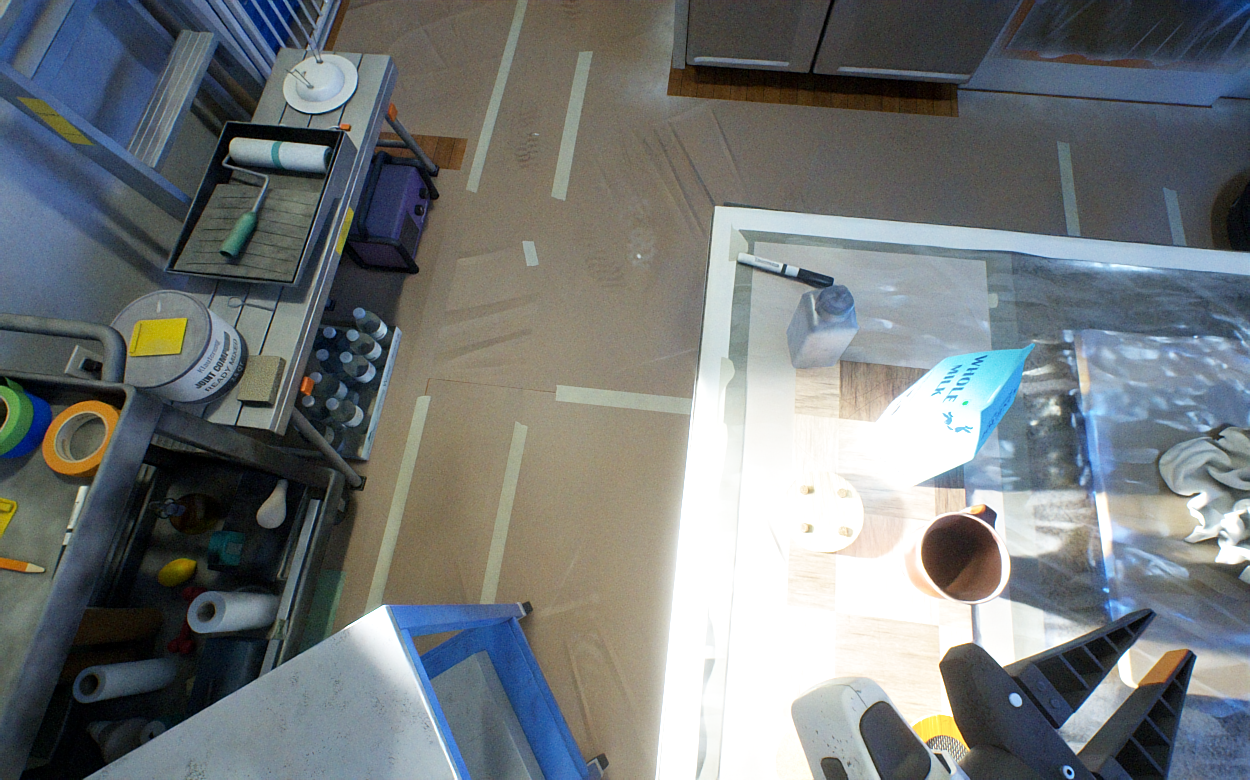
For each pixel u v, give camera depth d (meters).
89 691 1.285
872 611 0.742
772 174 2.040
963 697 0.303
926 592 0.685
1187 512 0.753
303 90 1.533
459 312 1.912
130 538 1.515
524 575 1.650
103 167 1.356
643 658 1.574
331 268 1.438
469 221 2.019
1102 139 2.045
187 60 1.413
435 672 1.375
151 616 1.470
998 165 2.023
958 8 1.759
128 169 1.298
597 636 1.594
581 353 1.852
